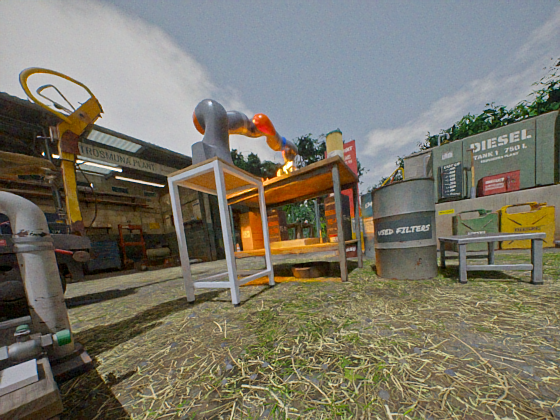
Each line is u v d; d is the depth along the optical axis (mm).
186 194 5620
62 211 2981
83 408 368
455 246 2012
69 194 1420
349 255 2536
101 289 2006
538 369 349
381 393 329
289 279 1467
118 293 1627
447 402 302
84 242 1274
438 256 1839
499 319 543
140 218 6144
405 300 769
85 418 345
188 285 1025
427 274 1058
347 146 2613
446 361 395
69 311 1170
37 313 481
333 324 620
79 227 1456
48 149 2903
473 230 1886
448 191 2392
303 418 301
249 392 366
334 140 1463
